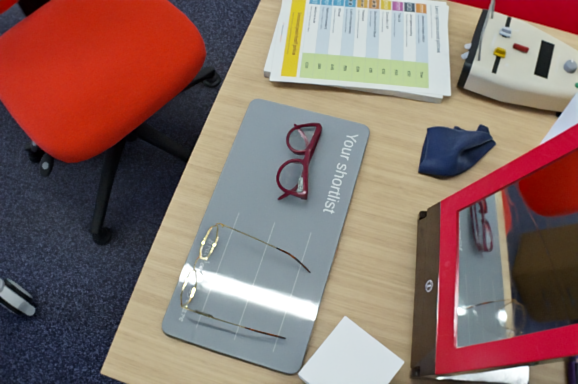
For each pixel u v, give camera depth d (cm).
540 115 88.2
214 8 195.6
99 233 154.1
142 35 129.8
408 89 88.6
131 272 154.5
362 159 84.7
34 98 122.9
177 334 73.6
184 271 77.3
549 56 85.6
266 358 72.0
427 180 83.6
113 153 156.0
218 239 79.3
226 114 89.4
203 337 73.4
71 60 127.5
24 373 142.5
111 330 147.5
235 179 83.3
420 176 83.9
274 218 80.4
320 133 85.7
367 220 81.1
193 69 132.1
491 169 84.1
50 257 156.8
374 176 84.1
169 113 176.8
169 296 76.9
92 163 169.8
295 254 78.1
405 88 88.7
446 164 82.1
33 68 126.7
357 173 83.2
